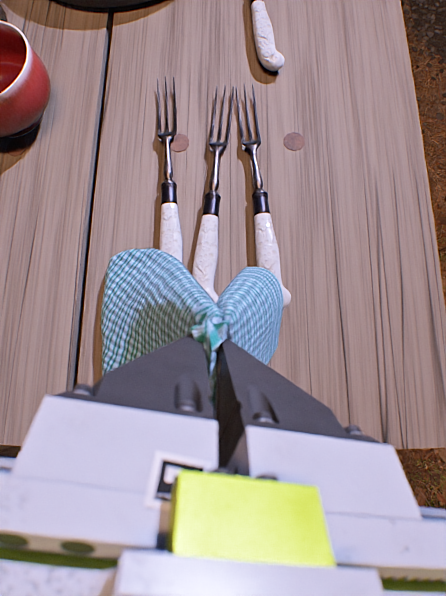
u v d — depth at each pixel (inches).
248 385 4.78
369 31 12.90
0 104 10.48
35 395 10.59
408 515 3.39
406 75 12.44
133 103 12.58
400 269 10.98
